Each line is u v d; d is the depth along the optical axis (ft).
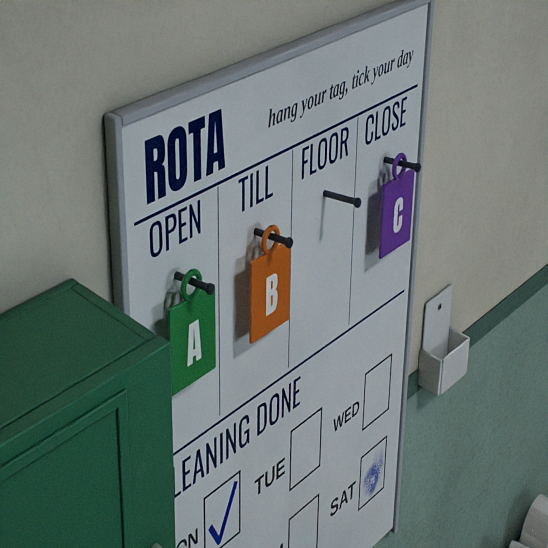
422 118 4.029
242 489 3.769
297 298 3.720
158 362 2.664
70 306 2.806
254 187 3.376
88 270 2.978
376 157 3.871
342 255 3.868
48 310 2.788
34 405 2.458
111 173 2.911
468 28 4.214
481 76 4.394
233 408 3.600
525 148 4.881
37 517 2.482
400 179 3.893
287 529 4.073
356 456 4.337
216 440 3.574
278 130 3.394
